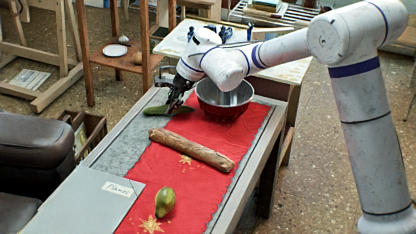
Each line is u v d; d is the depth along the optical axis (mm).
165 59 3480
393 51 3598
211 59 1676
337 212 2324
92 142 2322
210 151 1663
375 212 1213
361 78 1150
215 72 1658
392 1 1209
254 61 1683
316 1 3664
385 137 1172
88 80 2886
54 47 3605
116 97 3086
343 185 2471
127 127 1844
